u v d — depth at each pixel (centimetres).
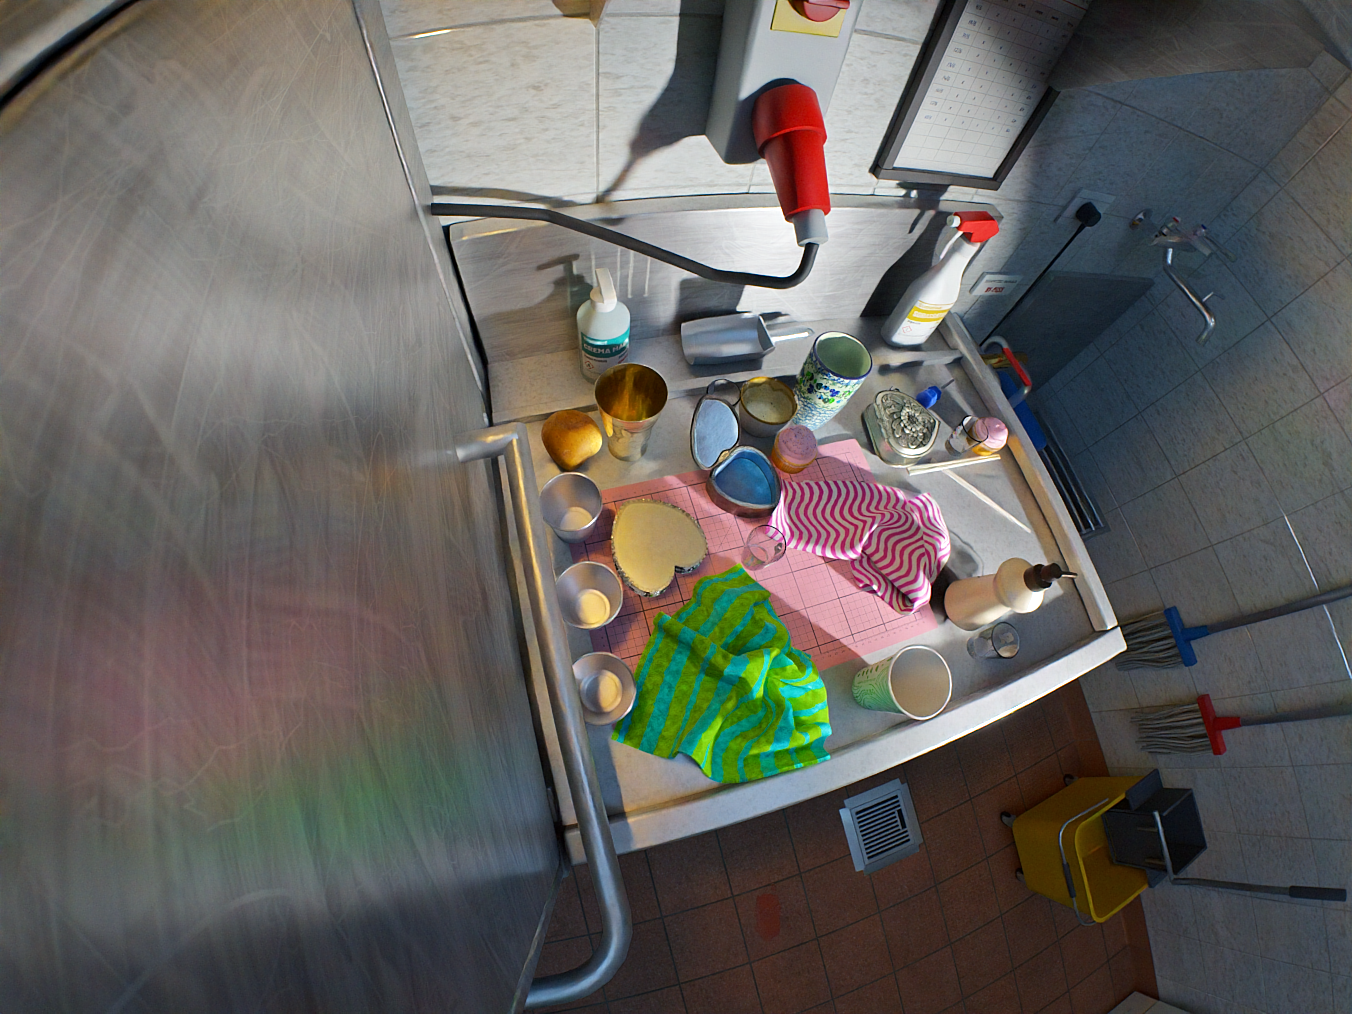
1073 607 61.2
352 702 15.1
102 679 6.0
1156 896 96.8
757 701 50.9
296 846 9.9
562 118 43.8
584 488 58.6
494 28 33.9
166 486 8.6
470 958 17.3
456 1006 14.4
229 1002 5.9
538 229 52.6
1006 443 72.1
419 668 22.5
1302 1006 45.4
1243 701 78.1
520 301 62.3
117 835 5.3
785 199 41.8
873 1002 102.3
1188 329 82.3
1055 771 129.0
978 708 52.4
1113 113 47.2
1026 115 47.8
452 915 17.3
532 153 46.8
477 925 19.4
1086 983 99.6
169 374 8.9
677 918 112.4
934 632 59.1
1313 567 61.7
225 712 9.0
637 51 38.7
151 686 7.1
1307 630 63.2
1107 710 120.7
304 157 16.6
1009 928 109.4
